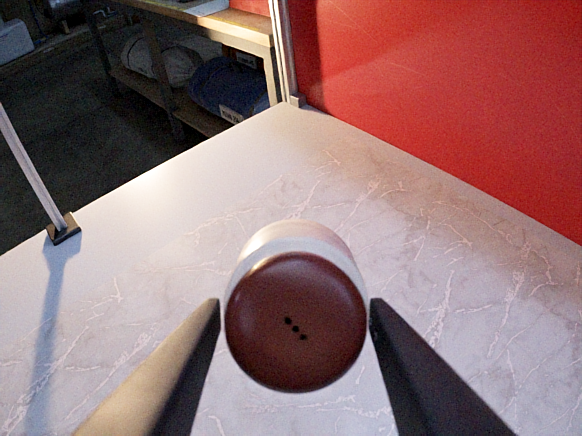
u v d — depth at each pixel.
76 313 0.655
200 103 2.063
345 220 0.745
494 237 0.677
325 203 0.781
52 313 0.661
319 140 0.933
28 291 0.701
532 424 0.454
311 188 0.816
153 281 0.689
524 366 0.511
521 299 0.585
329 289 0.111
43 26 3.975
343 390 0.525
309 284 0.111
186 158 0.939
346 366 0.112
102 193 2.079
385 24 0.738
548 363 0.507
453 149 0.769
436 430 0.071
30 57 3.666
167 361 0.096
